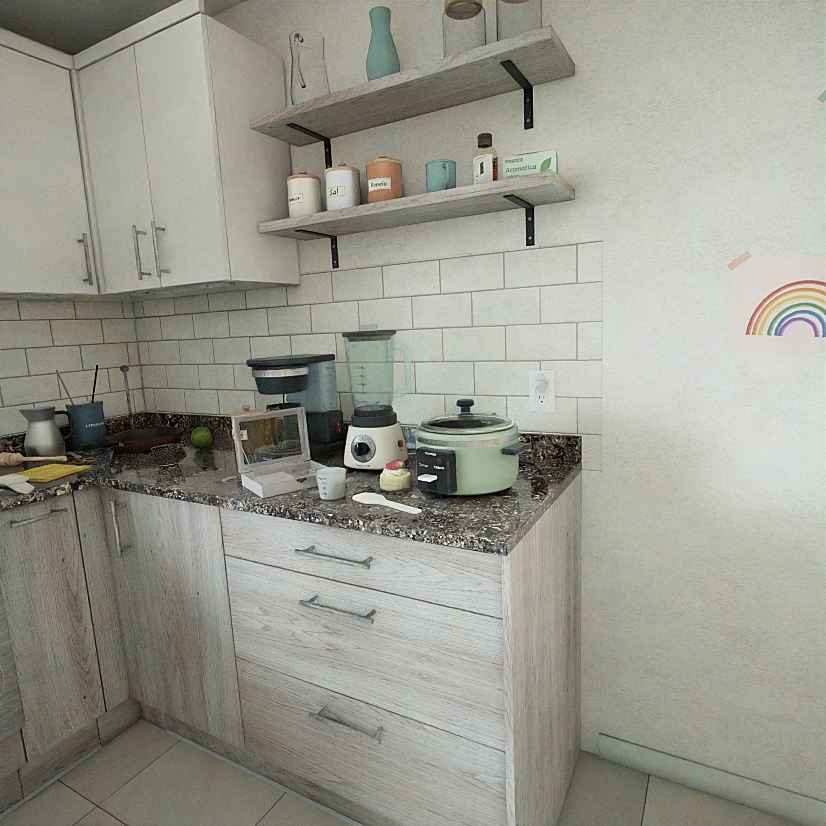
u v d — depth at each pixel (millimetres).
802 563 1307
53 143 1752
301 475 1453
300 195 1655
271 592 1370
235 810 1514
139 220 1759
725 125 1242
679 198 1310
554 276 1484
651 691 1535
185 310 2216
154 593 1620
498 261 1553
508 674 1051
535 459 1552
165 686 1671
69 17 1869
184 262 1689
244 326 2071
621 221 1380
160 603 1613
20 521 1447
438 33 1530
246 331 2070
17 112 1659
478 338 1619
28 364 2023
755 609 1372
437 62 1320
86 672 1654
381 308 1765
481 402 1647
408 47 1579
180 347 2267
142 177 1720
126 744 1781
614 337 1433
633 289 1392
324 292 1865
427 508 1184
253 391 2105
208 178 1584
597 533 1538
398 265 1710
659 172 1322
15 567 1475
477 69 1318
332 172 1593
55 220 1766
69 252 1808
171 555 1548
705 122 1260
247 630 1439
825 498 1263
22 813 1536
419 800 1240
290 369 1571
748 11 1189
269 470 1465
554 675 1336
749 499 1340
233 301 2079
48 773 1630
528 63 1300
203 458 1712
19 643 1490
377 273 1753
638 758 1572
